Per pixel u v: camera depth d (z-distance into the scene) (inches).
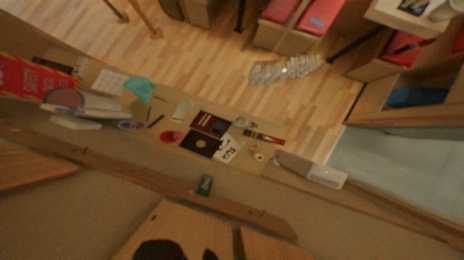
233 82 58.67
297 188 22.50
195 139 21.66
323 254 9.26
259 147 22.44
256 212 11.02
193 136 21.69
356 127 58.15
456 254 18.66
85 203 6.88
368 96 53.21
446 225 23.34
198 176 14.81
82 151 11.08
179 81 58.31
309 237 10.67
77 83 22.00
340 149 57.36
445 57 37.25
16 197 6.00
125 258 4.57
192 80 58.43
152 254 4.97
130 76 22.93
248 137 22.53
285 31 46.56
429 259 14.19
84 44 58.78
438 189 56.85
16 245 4.48
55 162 8.08
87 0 60.23
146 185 9.72
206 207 9.68
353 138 57.79
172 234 6.05
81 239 5.28
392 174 56.97
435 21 31.73
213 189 13.05
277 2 43.94
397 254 12.87
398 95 43.66
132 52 58.88
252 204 12.77
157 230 5.99
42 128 13.34
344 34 61.10
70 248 4.89
